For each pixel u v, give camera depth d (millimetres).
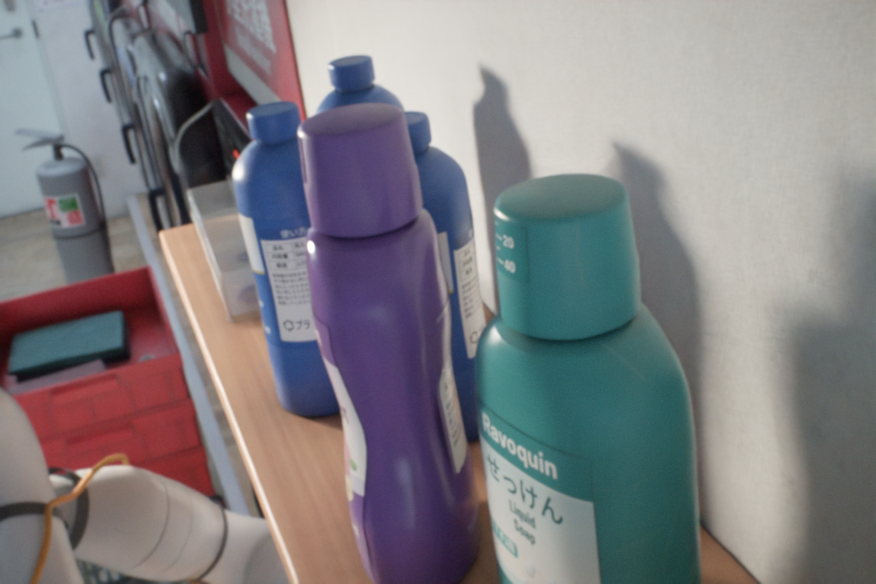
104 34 4421
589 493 477
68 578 846
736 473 604
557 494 489
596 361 468
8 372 2438
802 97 466
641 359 471
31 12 5839
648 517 480
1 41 5843
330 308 568
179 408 2294
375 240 571
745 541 614
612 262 463
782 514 568
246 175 754
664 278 626
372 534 618
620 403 462
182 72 2286
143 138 3749
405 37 975
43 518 868
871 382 471
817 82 454
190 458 2341
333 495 729
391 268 562
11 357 2496
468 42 829
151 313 2700
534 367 476
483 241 913
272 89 1649
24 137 6042
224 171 2212
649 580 493
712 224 561
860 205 448
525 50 731
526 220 458
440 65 904
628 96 612
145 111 3138
